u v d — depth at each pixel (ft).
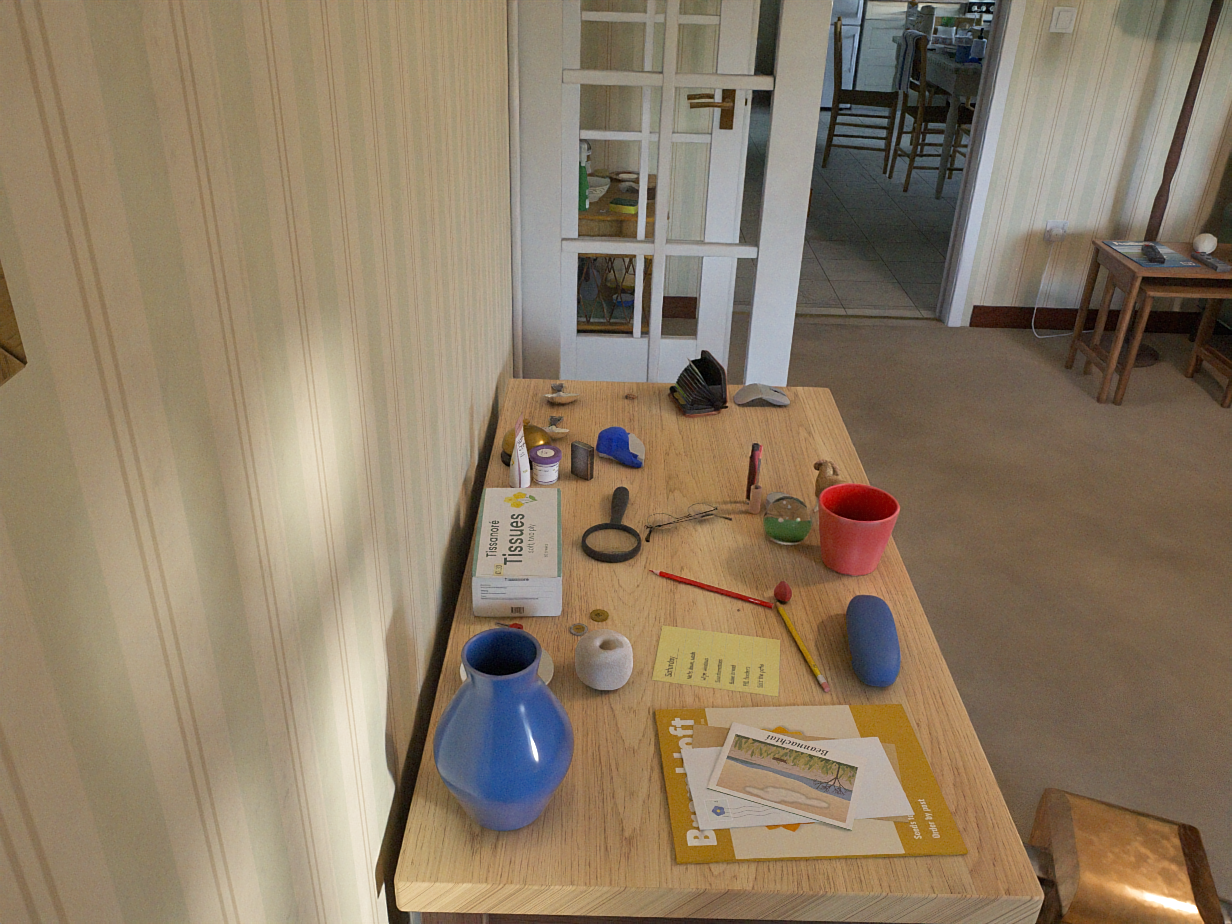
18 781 1.206
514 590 4.260
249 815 2.022
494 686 3.073
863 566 4.626
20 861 1.215
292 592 2.263
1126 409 12.199
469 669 3.080
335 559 2.624
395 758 3.492
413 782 3.855
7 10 1.140
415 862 3.225
